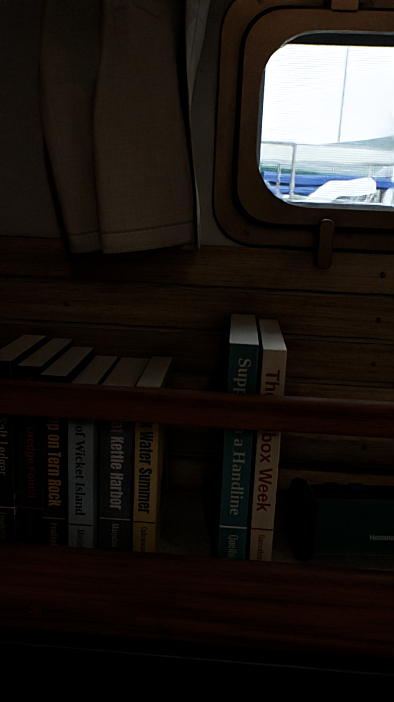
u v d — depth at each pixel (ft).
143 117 1.952
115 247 1.979
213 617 1.841
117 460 2.043
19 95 2.271
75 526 2.041
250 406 1.813
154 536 2.082
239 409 1.817
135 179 1.964
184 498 2.526
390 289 2.311
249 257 2.318
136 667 1.788
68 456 1.988
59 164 1.960
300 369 2.400
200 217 2.326
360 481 2.486
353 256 2.293
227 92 2.205
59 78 1.888
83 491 2.011
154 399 1.827
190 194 1.962
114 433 2.023
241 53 2.136
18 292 2.404
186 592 1.828
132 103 1.938
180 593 1.830
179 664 1.881
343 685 1.757
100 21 1.804
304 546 2.088
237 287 2.354
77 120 1.938
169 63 1.929
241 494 1.967
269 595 1.813
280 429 1.823
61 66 1.891
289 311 2.353
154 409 1.833
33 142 2.305
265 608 1.823
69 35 1.916
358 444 2.452
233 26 2.157
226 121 2.227
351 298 2.332
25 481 2.098
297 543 2.102
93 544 2.064
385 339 2.357
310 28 2.098
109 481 2.061
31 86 2.262
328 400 1.812
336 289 2.324
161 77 1.936
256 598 1.817
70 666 1.870
